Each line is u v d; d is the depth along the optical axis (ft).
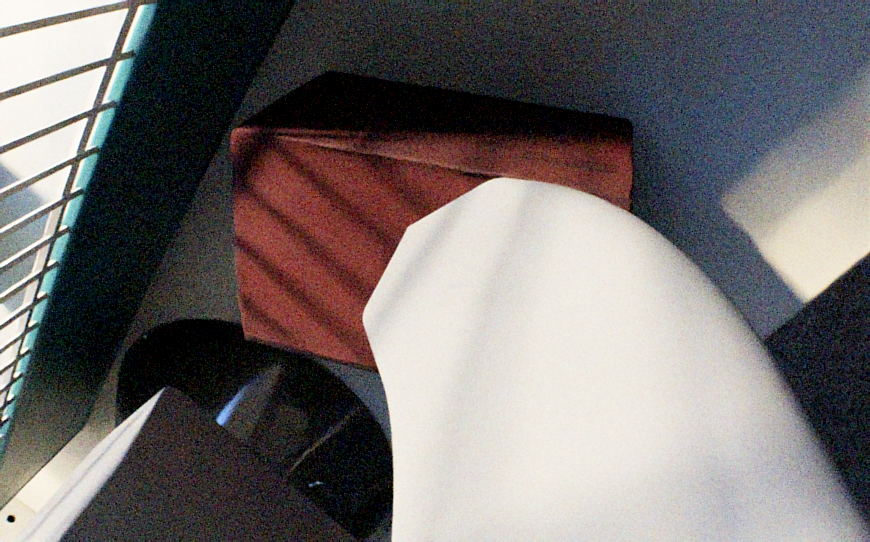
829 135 0.457
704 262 0.530
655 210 0.522
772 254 0.511
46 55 0.580
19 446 0.641
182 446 0.262
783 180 0.482
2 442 0.598
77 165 0.391
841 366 3.073
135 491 0.213
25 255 0.402
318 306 0.443
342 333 0.448
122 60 0.351
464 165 0.378
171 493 0.228
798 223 0.493
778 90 0.454
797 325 3.044
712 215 0.511
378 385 0.688
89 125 0.373
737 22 0.441
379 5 0.506
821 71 0.439
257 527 0.267
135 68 0.367
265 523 0.276
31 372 0.537
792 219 0.493
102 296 0.584
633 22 0.462
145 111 0.413
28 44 0.580
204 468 0.265
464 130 0.434
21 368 0.530
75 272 0.486
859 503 3.407
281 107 0.440
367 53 0.527
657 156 0.502
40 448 0.725
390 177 0.387
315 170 0.397
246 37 0.481
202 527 0.231
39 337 0.506
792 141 0.467
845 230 0.485
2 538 0.994
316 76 0.548
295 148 0.394
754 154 0.480
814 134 0.460
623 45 0.471
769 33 0.438
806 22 0.428
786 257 0.508
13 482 0.708
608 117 0.487
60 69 0.583
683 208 0.515
